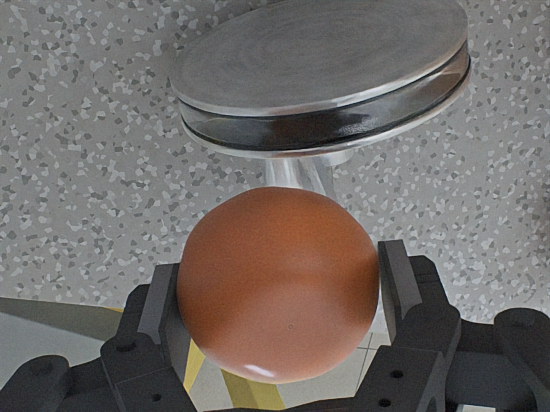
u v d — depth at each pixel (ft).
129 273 1.078
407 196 1.134
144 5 0.970
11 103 0.973
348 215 0.709
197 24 0.992
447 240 1.172
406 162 1.117
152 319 0.673
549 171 1.173
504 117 1.128
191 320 0.697
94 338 3.489
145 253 1.073
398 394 0.517
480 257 1.194
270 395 3.163
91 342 3.487
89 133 1.005
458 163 1.135
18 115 0.979
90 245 1.053
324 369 0.721
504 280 1.217
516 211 1.182
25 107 0.978
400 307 0.649
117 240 1.059
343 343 0.708
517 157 1.153
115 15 0.967
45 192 1.017
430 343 0.591
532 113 1.136
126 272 1.076
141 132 1.020
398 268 0.701
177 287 0.715
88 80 0.984
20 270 1.042
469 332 0.627
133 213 1.052
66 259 1.052
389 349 0.561
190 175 1.052
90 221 1.042
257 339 0.687
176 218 1.067
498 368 0.602
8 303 3.445
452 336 0.595
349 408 0.510
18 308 3.443
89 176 1.023
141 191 1.045
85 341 3.480
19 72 0.963
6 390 0.601
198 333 0.699
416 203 1.141
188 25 0.990
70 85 0.981
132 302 0.730
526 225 1.194
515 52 1.100
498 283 1.216
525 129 1.142
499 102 1.119
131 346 0.628
